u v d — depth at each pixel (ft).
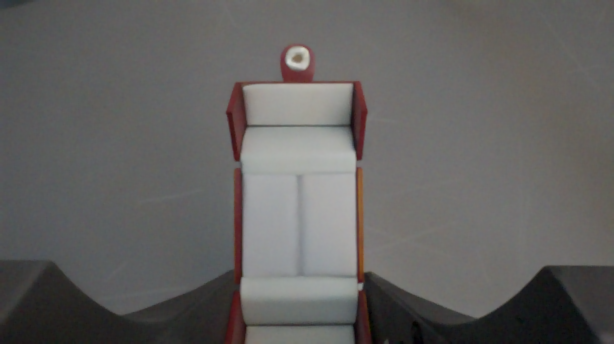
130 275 1.048
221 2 1.366
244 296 0.473
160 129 1.192
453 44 1.390
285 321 0.499
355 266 0.483
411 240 1.143
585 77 1.391
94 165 1.138
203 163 1.168
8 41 1.247
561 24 1.462
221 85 1.259
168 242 1.084
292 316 0.489
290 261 0.481
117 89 1.224
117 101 1.210
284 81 0.499
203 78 1.262
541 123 1.313
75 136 1.162
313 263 0.480
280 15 1.369
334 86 0.494
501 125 1.297
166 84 1.244
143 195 1.121
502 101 1.329
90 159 1.143
